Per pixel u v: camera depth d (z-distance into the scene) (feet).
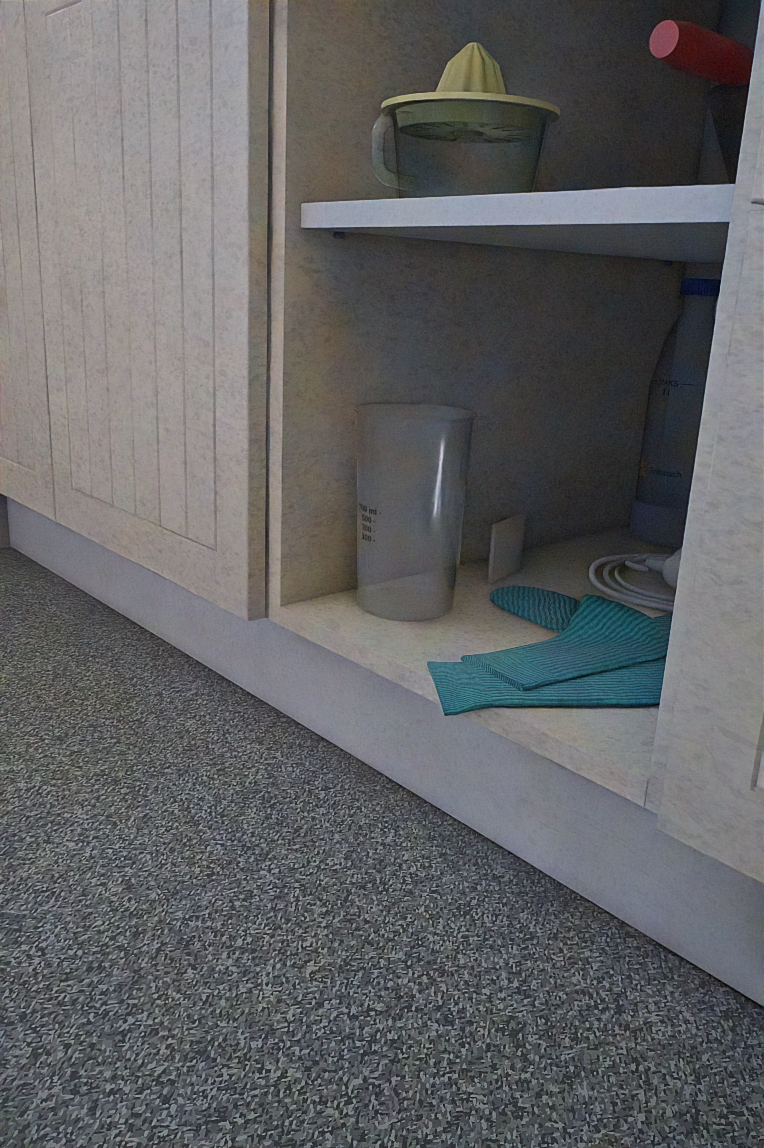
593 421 3.368
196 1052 1.628
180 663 3.236
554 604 2.674
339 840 2.261
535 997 1.791
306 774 2.554
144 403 2.865
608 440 3.460
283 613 2.600
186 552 2.823
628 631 2.386
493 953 1.903
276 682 2.888
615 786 1.826
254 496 2.535
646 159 3.193
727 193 1.512
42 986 1.760
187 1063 1.605
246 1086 1.565
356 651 2.379
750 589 1.476
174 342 2.671
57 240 3.133
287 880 2.103
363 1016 1.725
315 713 2.756
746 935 1.786
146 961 1.836
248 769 2.565
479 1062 1.635
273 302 2.397
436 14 2.457
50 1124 1.479
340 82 2.315
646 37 3.035
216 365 2.527
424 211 2.015
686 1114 1.551
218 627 3.100
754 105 1.412
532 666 2.185
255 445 2.495
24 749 2.615
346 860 2.185
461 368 2.851
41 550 4.167
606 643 2.369
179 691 3.021
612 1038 1.701
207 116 2.366
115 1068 1.588
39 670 3.128
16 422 3.674
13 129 3.246
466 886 2.111
